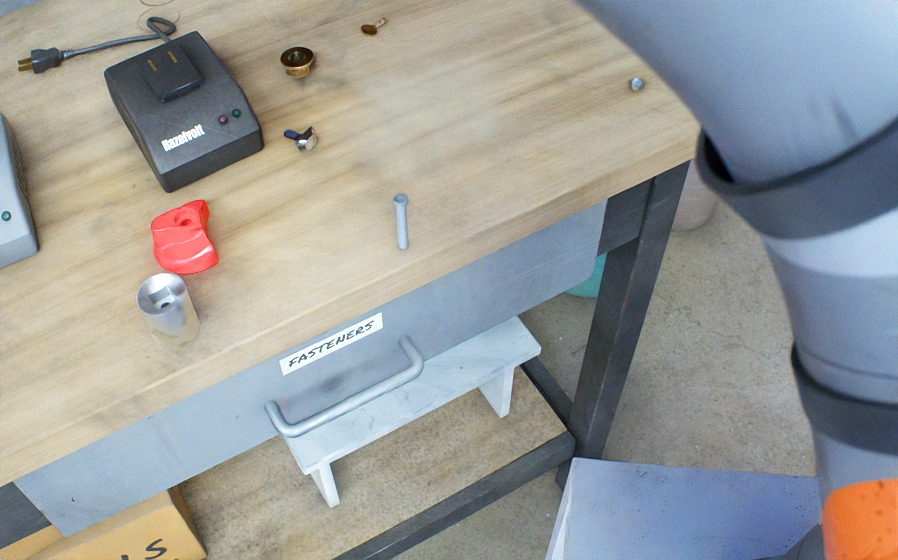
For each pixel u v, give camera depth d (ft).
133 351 2.236
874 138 0.657
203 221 2.454
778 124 0.713
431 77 2.905
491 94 2.857
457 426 4.692
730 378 5.742
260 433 2.692
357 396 2.614
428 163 2.661
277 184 2.601
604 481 2.440
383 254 2.446
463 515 4.522
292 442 3.854
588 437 4.556
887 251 0.727
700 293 6.164
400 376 2.659
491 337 4.211
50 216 2.517
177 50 2.661
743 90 0.709
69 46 3.024
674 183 3.132
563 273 3.021
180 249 2.381
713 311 6.071
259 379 2.488
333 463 4.544
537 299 3.050
